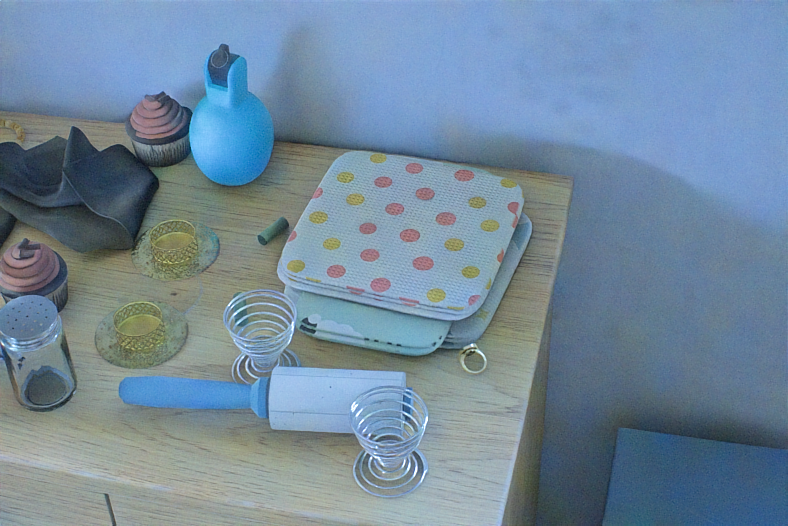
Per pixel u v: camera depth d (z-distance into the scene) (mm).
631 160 1346
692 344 1485
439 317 1171
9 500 1178
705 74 1263
